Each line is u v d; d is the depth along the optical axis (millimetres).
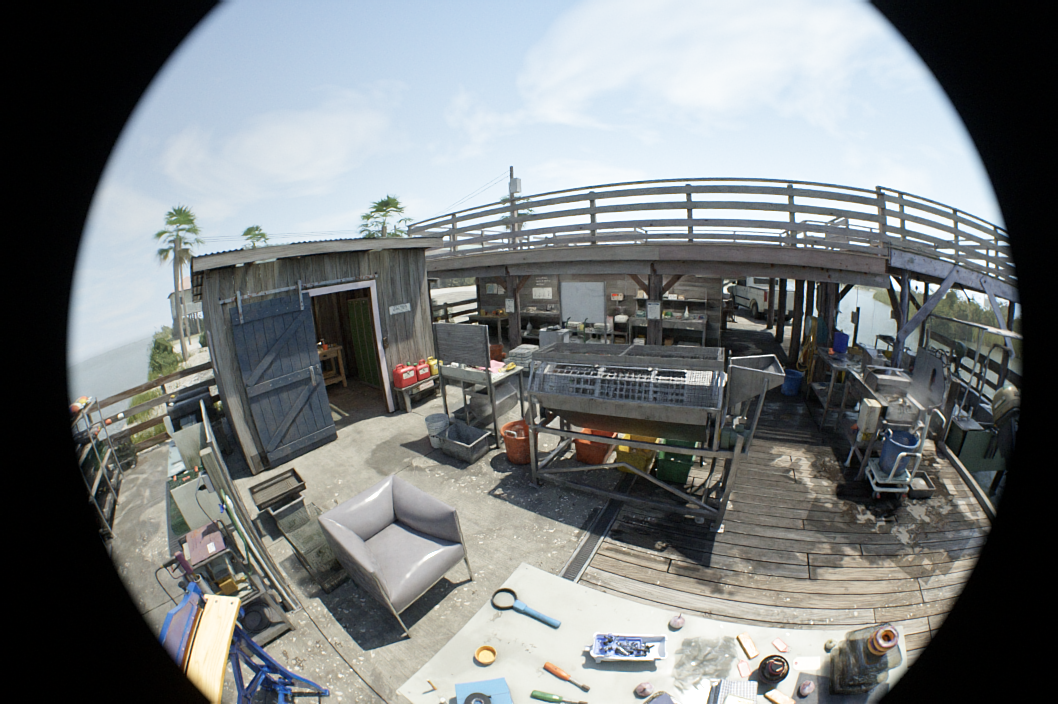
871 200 2991
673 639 850
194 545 968
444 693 674
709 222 4546
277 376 3278
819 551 1754
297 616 1423
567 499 2974
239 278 2730
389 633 1506
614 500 2918
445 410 4297
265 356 3107
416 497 1981
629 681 714
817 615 1233
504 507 2890
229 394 2727
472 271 7466
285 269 3267
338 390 6099
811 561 1696
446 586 1974
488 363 3686
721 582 1800
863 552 1528
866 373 2668
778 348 7663
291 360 3444
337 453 3734
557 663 816
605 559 2214
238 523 1244
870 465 2204
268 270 3061
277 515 2121
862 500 2075
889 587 1087
